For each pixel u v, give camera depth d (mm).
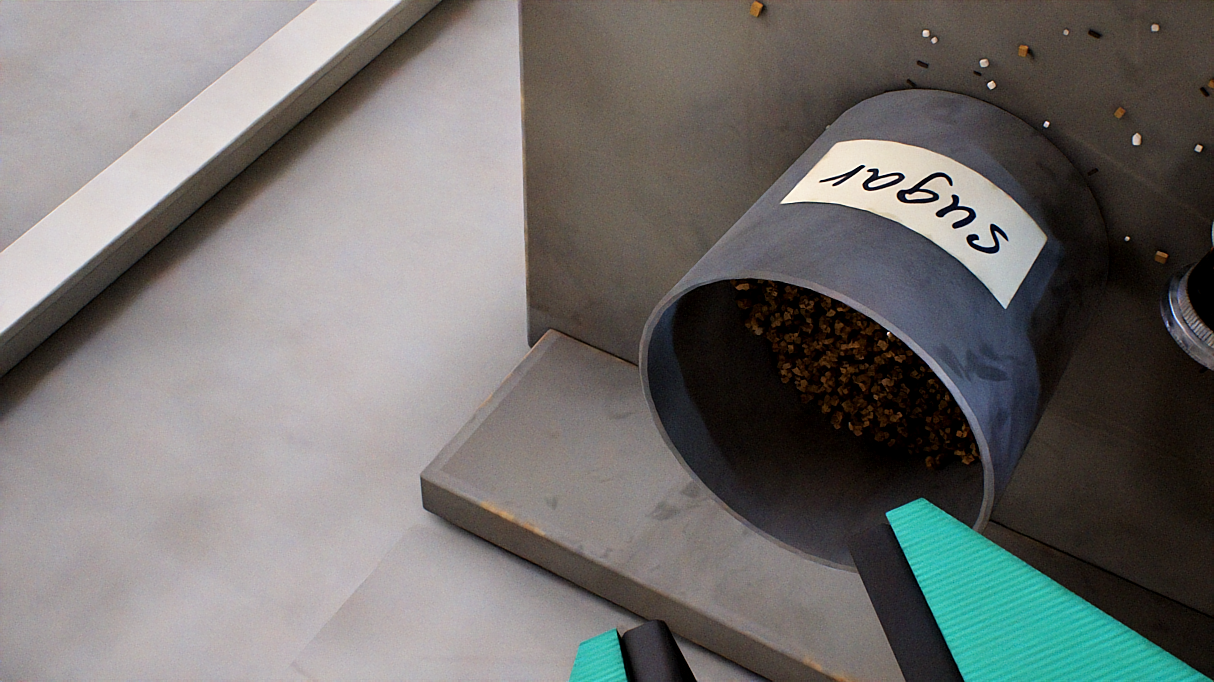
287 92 653
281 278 610
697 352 439
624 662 76
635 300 539
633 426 539
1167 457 467
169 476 549
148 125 666
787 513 440
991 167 410
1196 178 412
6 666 501
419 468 553
